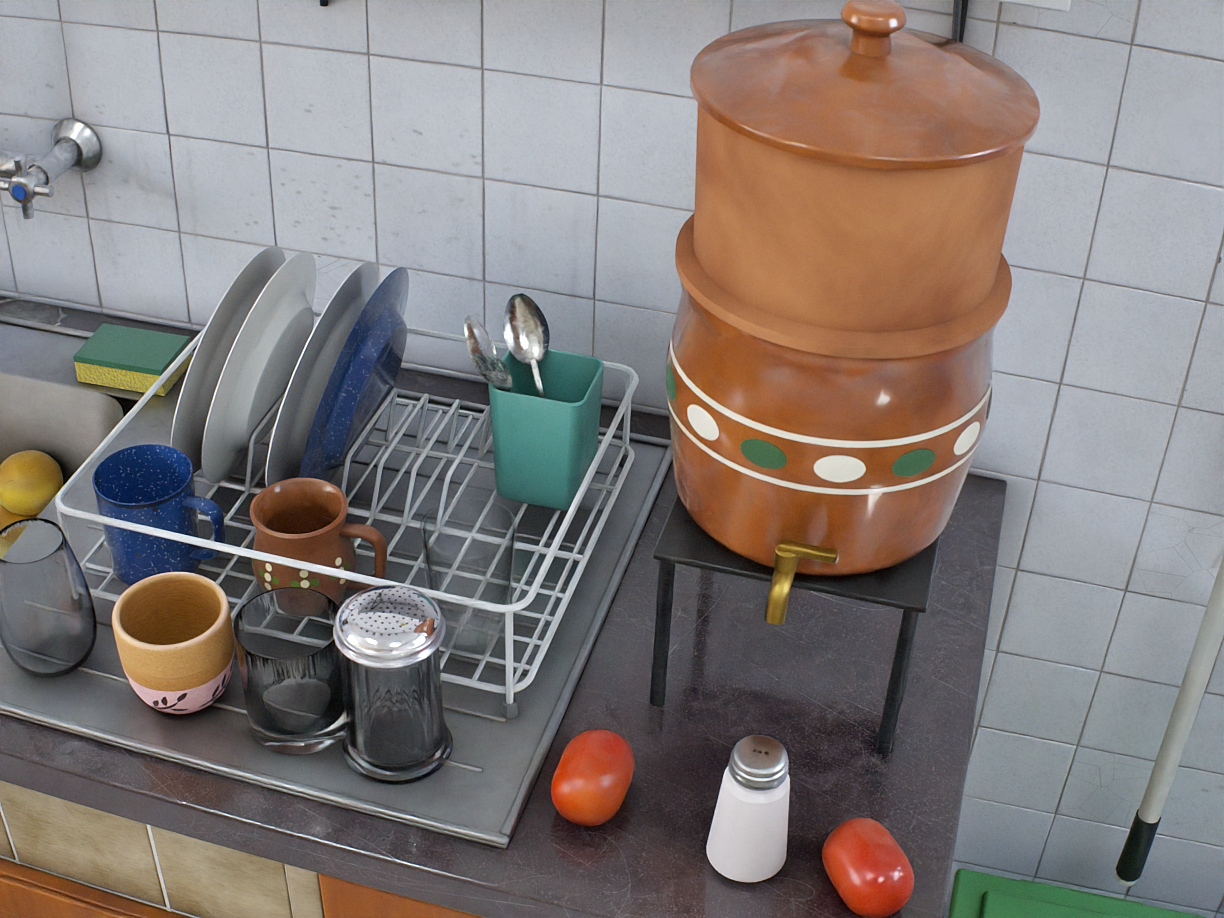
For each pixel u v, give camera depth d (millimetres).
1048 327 1418
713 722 1255
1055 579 1572
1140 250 1350
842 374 1035
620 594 1374
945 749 1236
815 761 1224
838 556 1125
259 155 1546
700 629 1341
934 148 945
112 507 1265
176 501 1277
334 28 1443
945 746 1239
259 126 1526
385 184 1526
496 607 1190
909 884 1084
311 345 1303
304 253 1395
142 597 1233
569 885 1122
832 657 1318
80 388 1593
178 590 1245
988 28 1277
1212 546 1498
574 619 1341
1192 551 1508
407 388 1613
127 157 1590
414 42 1430
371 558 1396
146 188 1605
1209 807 1686
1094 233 1354
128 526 1252
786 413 1058
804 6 1312
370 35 1438
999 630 1628
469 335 1331
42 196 1648
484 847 1148
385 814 1162
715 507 1142
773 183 979
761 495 1102
